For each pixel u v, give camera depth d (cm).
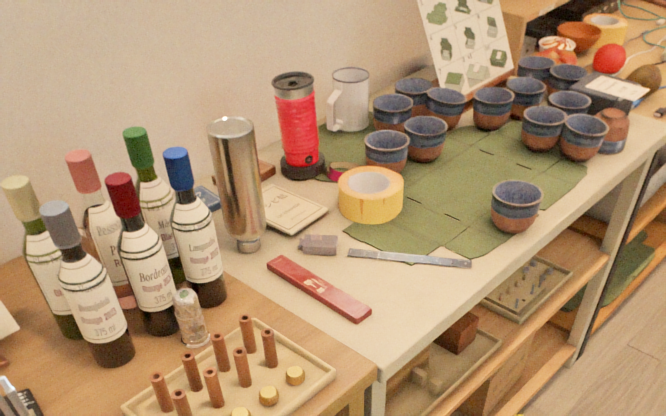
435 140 123.4
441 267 105.8
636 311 216.3
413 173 126.0
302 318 97.6
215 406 81.7
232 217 102.0
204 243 87.5
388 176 115.5
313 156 123.1
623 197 153.2
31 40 91.3
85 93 101.1
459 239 110.7
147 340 91.6
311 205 115.7
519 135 136.3
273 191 119.1
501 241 110.2
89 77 100.2
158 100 111.3
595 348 204.4
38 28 91.2
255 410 81.8
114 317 82.3
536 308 149.4
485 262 106.6
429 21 135.1
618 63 158.9
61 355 89.7
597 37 167.4
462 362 138.0
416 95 135.3
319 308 99.1
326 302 98.7
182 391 75.8
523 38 170.7
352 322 96.8
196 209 84.5
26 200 75.9
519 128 138.5
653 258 219.2
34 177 101.8
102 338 83.1
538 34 173.1
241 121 95.0
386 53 149.6
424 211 116.7
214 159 95.4
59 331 93.1
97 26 97.2
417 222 114.4
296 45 128.1
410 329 95.6
